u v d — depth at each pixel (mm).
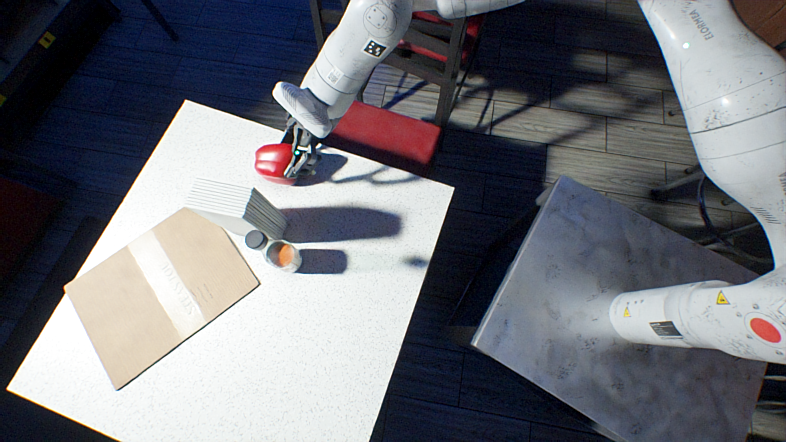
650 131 1547
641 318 571
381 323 606
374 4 371
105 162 1533
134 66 1678
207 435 559
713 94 353
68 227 1449
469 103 1599
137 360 589
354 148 1007
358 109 1044
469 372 1273
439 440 1211
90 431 1226
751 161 345
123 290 623
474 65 1547
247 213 503
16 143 1560
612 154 1517
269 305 617
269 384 580
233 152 704
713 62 356
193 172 692
